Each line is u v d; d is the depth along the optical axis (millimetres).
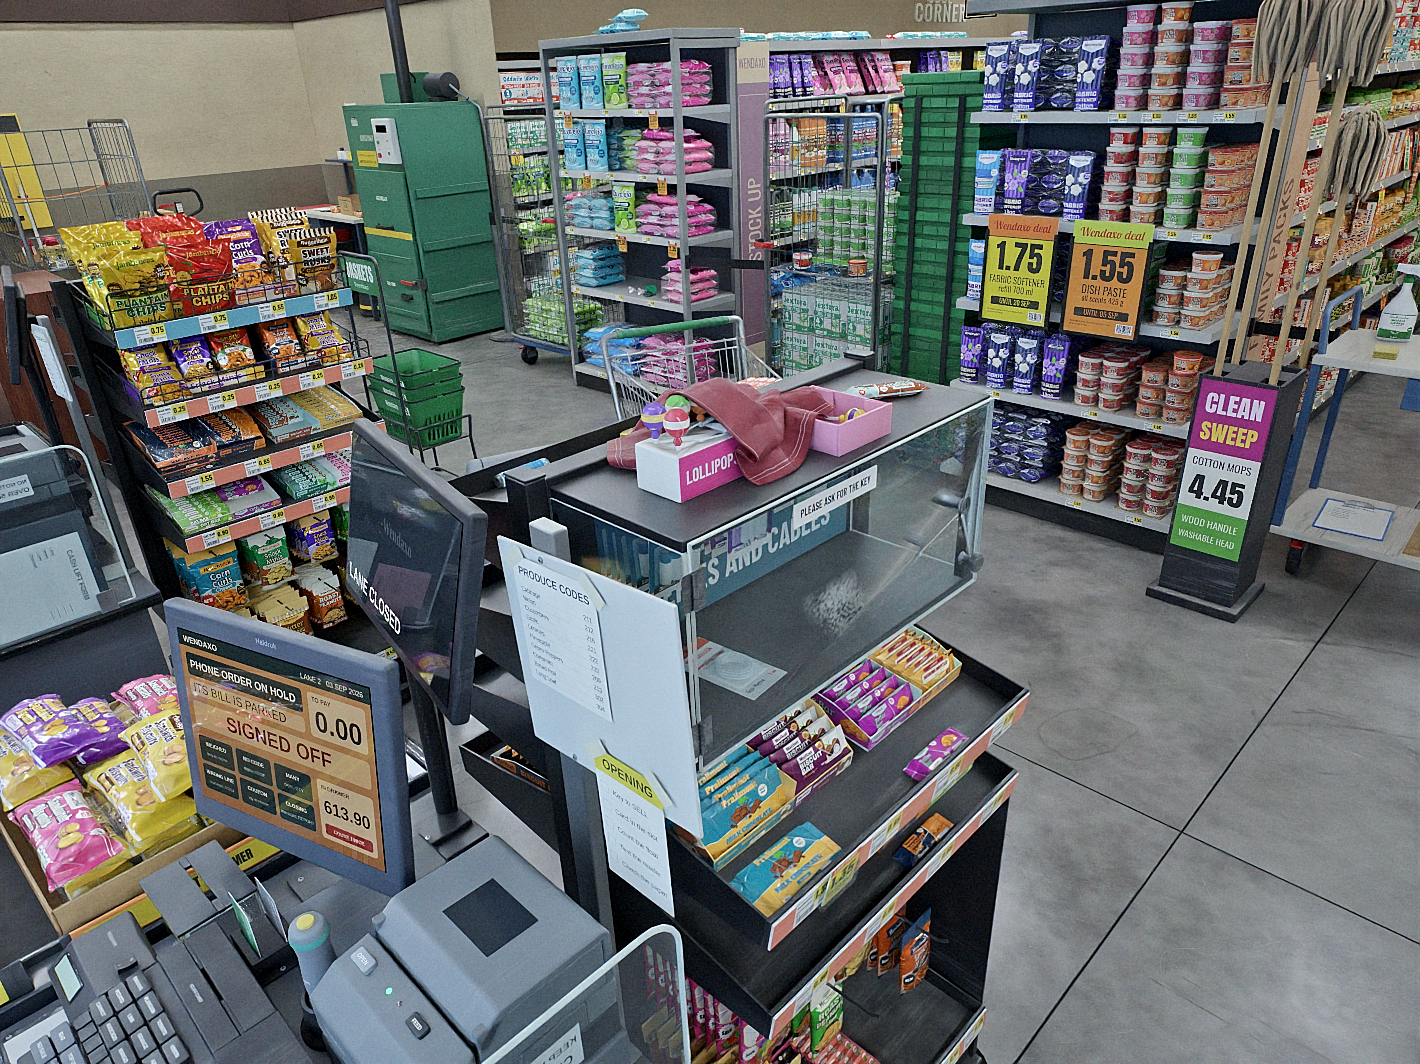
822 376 1414
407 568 1097
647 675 857
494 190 6280
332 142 8900
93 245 2322
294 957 1081
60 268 5537
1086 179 3564
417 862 1209
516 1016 855
